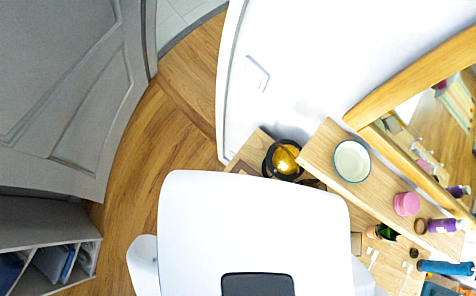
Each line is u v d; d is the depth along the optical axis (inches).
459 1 8.76
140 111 23.28
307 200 2.49
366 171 19.64
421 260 36.16
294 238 2.23
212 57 41.26
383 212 20.82
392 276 31.75
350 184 18.88
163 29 24.78
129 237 16.62
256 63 15.23
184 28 31.99
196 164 36.79
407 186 24.03
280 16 11.31
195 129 37.39
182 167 33.79
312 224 2.43
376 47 12.19
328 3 10.25
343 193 19.08
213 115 41.45
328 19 11.16
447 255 26.40
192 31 34.75
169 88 31.06
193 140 36.77
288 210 2.26
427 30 10.54
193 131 36.93
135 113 21.69
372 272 29.44
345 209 2.85
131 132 20.83
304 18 11.30
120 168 17.01
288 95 17.82
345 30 11.62
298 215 2.33
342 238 2.68
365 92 15.43
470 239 32.73
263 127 23.74
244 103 20.73
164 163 29.86
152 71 23.98
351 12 10.56
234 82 18.10
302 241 2.29
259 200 2.05
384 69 13.40
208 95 40.55
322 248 2.44
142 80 20.19
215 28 41.17
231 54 14.42
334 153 17.37
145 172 24.85
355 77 14.51
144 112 24.58
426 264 34.55
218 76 16.92
